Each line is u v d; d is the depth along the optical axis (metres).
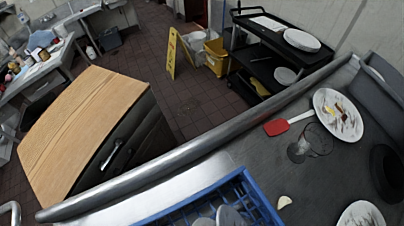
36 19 1.413
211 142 0.353
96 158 0.494
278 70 1.103
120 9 2.139
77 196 0.257
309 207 0.299
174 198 0.333
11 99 0.640
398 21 0.341
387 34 0.429
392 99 0.336
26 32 1.392
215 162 0.388
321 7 0.722
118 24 2.496
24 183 0.951
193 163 0.387
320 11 0.745
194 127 1.424
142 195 0.334
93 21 2.150
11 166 1.032
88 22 2.103
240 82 1.474
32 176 0.389
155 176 0.335
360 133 0.391
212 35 2.202
